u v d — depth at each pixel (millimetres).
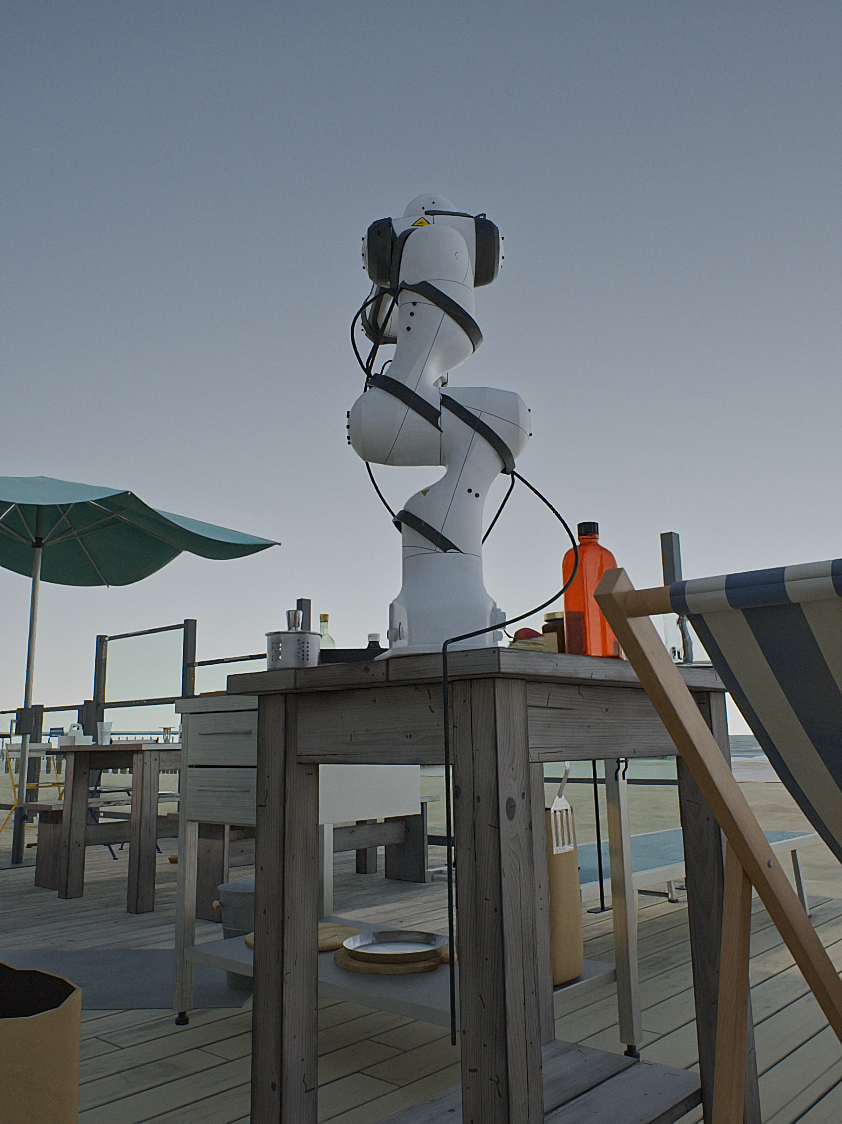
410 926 3658
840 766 843
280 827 1226
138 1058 2180
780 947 3188
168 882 4956
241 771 2368
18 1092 766
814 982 1029
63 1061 801
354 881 4857
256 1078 1194
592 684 1203
